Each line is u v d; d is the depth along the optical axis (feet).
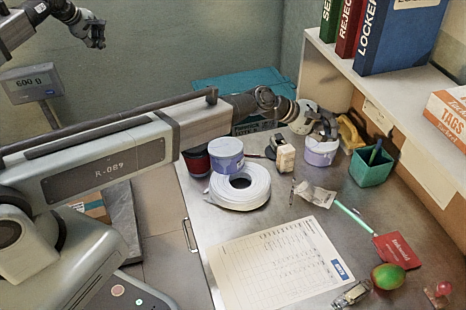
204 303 5.106
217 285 2.803
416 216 3.203
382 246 2.950
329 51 2.975
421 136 2.206
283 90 5.088
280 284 2.788
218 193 3.222
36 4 2.683
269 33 5.672
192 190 3.499
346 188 3.461
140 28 5.043
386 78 2.668
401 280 2.582
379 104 2.469
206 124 2.185
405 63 2.711
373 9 2.331
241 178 3.592
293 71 5.677
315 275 2.833
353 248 2.998
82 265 1.784
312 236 3.087
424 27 2.501
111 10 4.747
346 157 3.758
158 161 2.044
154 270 5.496
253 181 3.336
